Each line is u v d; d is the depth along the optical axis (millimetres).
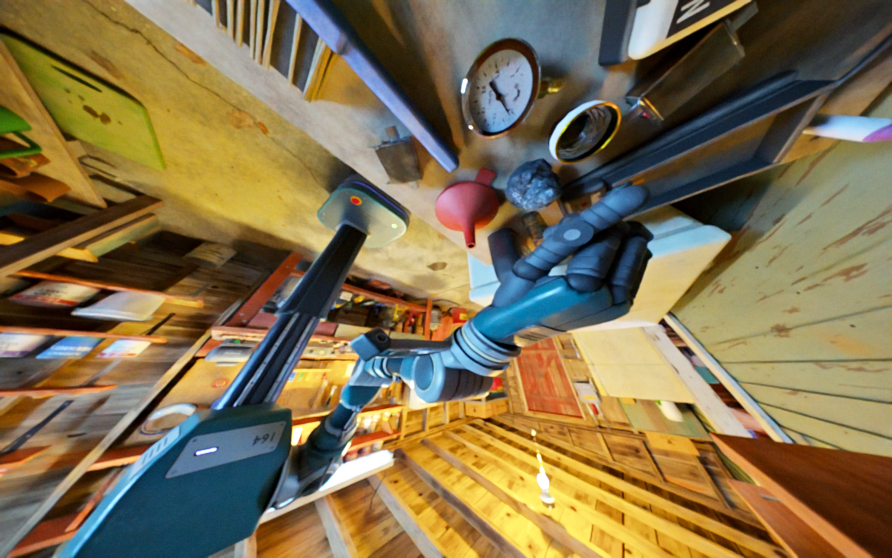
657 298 573
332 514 1135
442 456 1944
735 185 352
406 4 132
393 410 1894
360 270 1819
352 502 1310
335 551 995
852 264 266
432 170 245
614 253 91
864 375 330
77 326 1037
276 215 1148
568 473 1833
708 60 141
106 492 911
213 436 312
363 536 1100
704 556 1239
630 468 2081
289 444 370
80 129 710
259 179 924
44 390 772
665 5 104
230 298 1538
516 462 2029
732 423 1242
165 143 775
